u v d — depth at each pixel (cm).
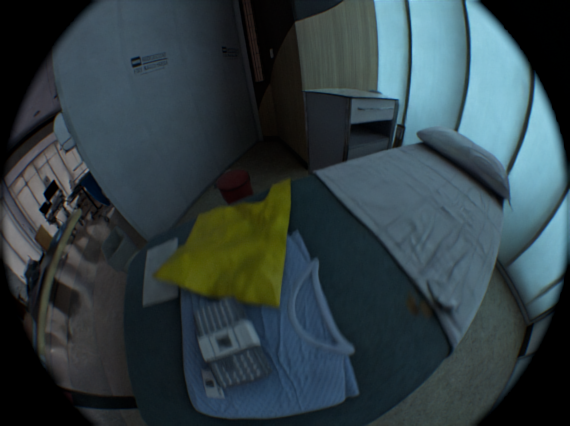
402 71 89.7
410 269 25.7
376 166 51.6
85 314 58.2
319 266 30.4
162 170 113.6
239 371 13.5
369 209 38.3
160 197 117.4
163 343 19.8
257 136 246.2
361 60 101.6
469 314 14.2
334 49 89.6
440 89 67.1
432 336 15.5
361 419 8.8
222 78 140.6
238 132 200.6
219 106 154.4
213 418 10.0
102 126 51.0
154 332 21.1
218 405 10.9
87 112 35.0
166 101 93.9
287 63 110.0
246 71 167.7
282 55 109.8
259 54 138.8
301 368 16.6
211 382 13.8
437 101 76.7
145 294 27.4
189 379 13.6
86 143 43.2
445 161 53.1
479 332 32.4
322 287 27.4
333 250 32.4
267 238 32.8
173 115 106.4
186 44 78.5
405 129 125.8
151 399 9.2
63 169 166.1
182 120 117.4
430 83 72.4
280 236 32.4
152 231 113.4
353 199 41.3
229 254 30.0
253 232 36.8
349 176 48.9
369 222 35.5
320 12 61.3
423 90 83.2
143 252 36.6
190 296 24.9
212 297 25.5
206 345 15.8
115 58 31.8
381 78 116.4
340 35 79.6
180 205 141.1
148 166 99.4
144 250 37.1
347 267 29.4
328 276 28.7
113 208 191.6
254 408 11.4
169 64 77.3
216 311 19.6
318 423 9.8
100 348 41.2
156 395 10.5
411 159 54.4
